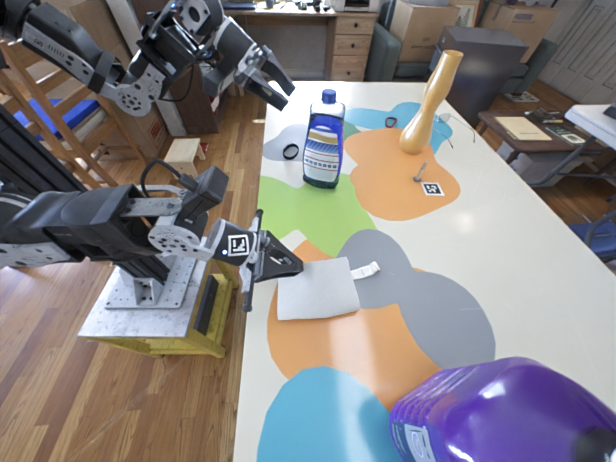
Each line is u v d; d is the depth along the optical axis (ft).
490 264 1.590
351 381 1.151
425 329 1.314
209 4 1.198
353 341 1.264
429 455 0.674
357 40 7.769
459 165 2.282
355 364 1.197
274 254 1.241
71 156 4.061
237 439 1.008
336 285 1.281
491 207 1.933
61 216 0.796
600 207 5.636
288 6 7.564
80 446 2.809
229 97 8.755
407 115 2.898
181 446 2.833
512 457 0.511
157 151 6.387
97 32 4.494
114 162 6.197
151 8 4.859
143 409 3.040
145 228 0.987
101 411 3.016
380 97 3.203
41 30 1.170
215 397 3.139
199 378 3.267
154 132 6.302
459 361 1.218
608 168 5.487
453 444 0.587
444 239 1.713
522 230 1.787
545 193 5.898
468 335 1.300
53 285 4.047
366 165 2.241
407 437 0.806
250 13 6.977
